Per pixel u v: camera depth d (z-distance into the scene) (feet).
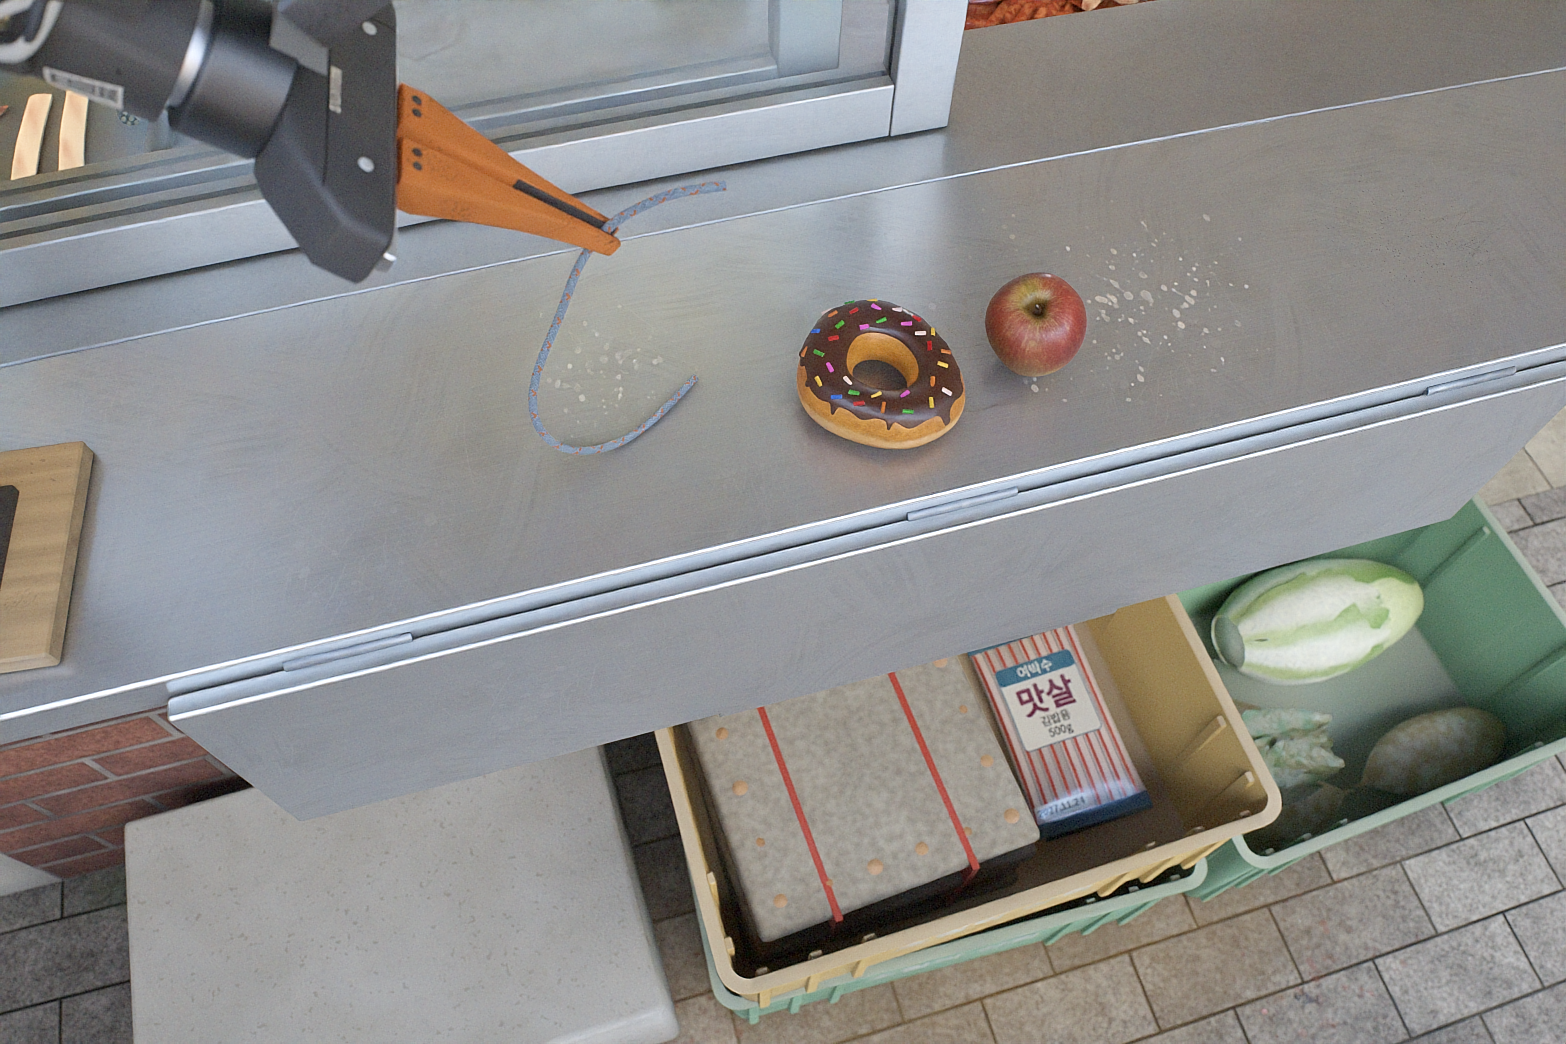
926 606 2.447
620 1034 3.817
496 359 2.287
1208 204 2.556
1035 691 4.135
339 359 2.280
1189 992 4.509
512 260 2.428
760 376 2.277
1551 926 4.656
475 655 2.049
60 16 1.187
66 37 1.202
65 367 2.259
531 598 2.036
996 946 4.288
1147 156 2.633
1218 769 3.715
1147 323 2.370
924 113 2.602
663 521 2.100
